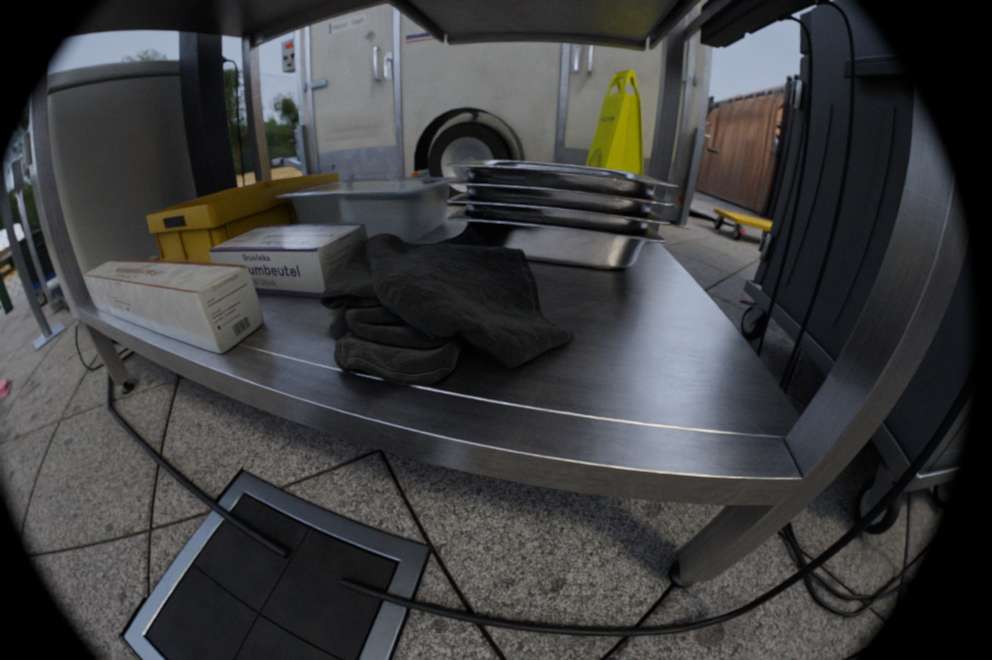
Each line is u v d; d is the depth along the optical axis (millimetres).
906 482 83
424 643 241
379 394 230
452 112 1888
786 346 709
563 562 319
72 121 335
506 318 288
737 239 1843
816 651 137
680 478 169
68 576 151
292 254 341
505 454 192
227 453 423
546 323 311
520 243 464
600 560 317
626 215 405
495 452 194
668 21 344
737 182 4372
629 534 342
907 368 88
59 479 269
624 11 353
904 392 213
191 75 569
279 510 358
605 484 187
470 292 294
